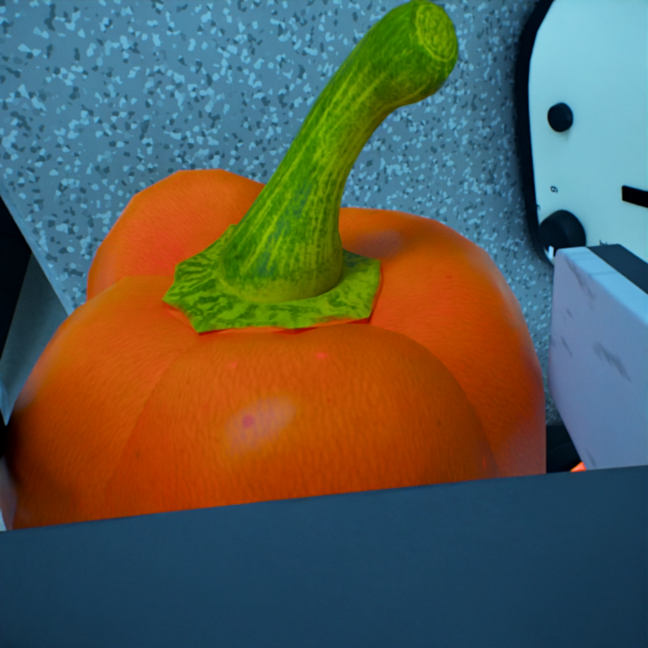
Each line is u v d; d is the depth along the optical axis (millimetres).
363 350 82
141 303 100
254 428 76
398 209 397
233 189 120
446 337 92
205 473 78
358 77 87
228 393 78
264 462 75
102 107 305
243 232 98
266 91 338
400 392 80
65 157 305
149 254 111
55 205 309
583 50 361
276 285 96
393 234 114
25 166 299
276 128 346
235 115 334
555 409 526
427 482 78
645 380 76
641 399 77
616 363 82
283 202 96
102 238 323
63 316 1247
